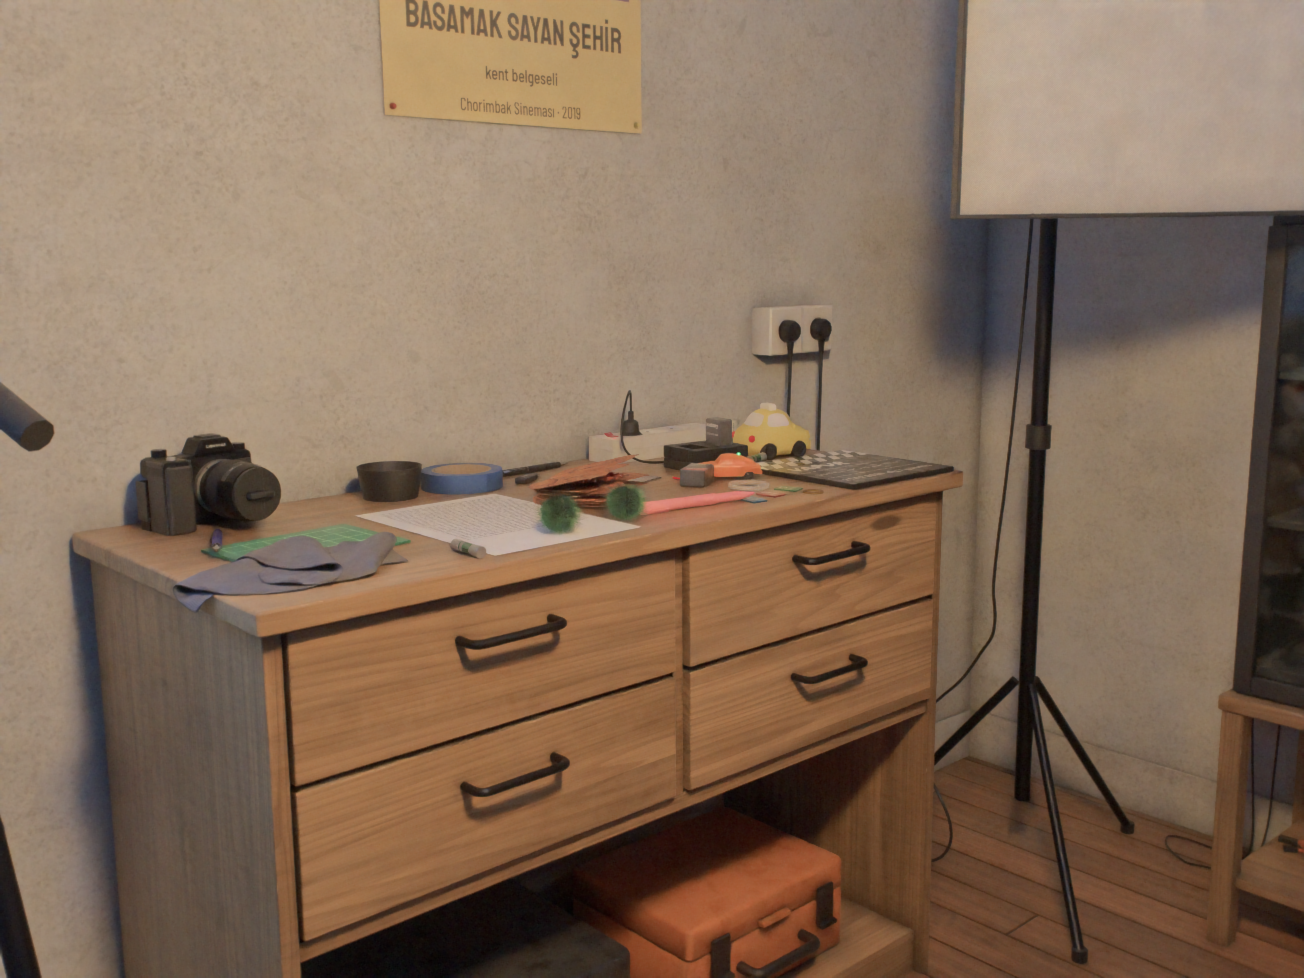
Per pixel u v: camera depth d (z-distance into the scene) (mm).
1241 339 2347
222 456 1564
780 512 1633
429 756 1343
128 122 1517
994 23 1750
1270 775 2411
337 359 1735
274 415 1685
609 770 1519
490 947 1667
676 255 2122
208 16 1563
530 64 1879
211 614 1246
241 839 1299
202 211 1588
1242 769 2063
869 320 2479
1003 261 2685
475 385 1890
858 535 1778
